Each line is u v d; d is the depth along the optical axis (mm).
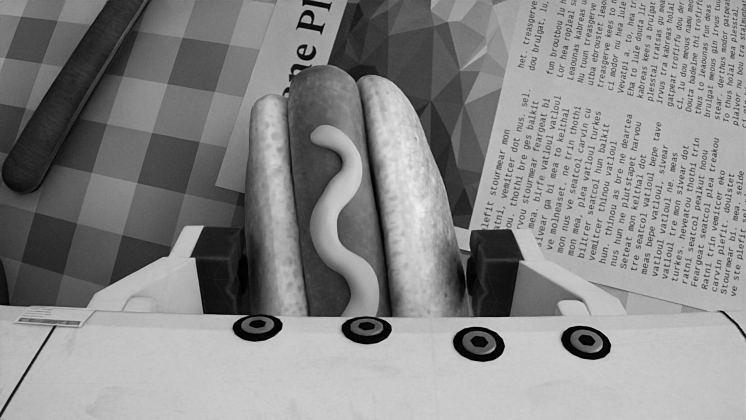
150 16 207
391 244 141
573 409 82
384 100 147
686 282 175
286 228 143
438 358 92
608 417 81
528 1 197
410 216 142
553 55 193
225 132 196
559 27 194
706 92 186
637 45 191
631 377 87
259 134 148
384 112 147
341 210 138
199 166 195
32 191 192
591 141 186
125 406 81
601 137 186
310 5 202
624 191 182
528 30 195
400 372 89
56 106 187
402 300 138
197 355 91
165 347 92
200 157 195
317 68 146
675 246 178
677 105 186
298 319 101
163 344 93
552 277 127
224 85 199
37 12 212
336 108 142
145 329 96
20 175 185
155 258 190
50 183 198
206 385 86
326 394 85
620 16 194
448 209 158
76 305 189
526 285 133
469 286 151
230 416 81
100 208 195
